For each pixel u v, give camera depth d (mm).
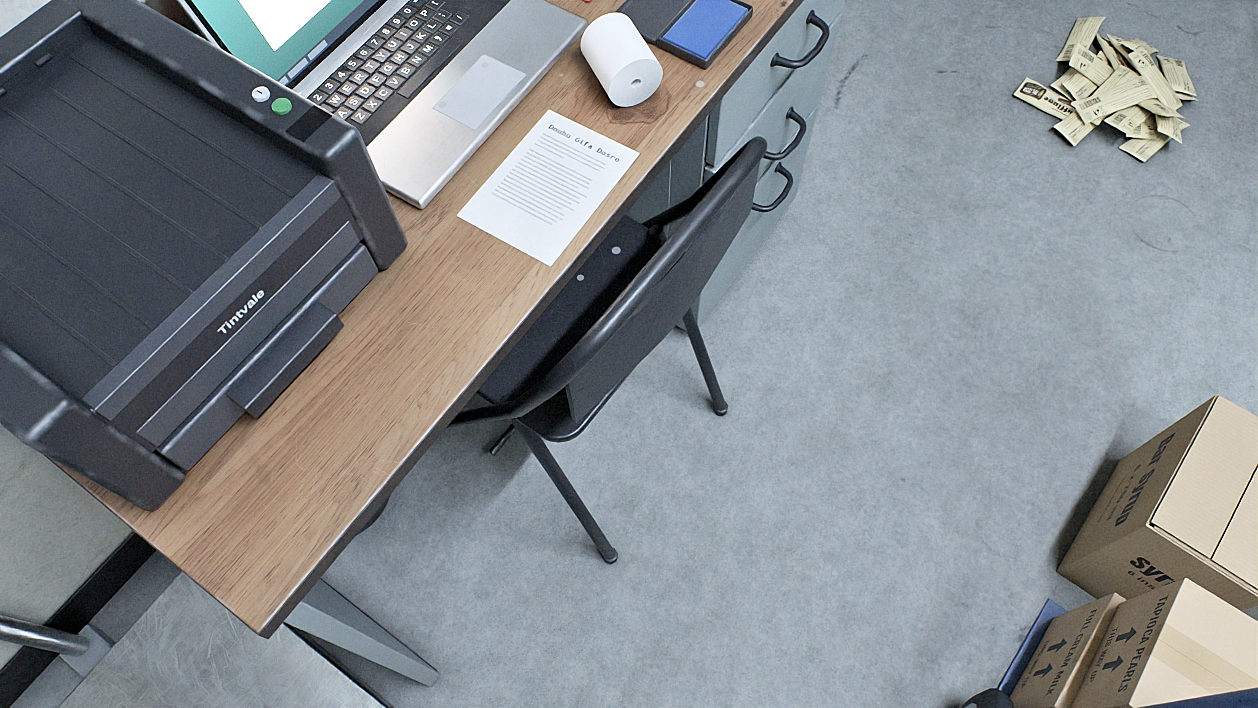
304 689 1347
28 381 641
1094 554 1360
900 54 2041
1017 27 2072
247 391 781
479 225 927
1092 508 1527
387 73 1009
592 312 1215
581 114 997
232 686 1352
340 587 1498
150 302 706
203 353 733
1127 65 1963
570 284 1237
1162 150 1892
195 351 724
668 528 1532
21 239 738
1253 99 1953
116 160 775
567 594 1483
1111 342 1680
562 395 1157
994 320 1709
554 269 901
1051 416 1613
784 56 1221
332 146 739
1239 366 1651
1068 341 1684
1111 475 1553
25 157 779
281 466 807
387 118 979
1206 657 1052
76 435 656
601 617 1465
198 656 1374
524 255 909
